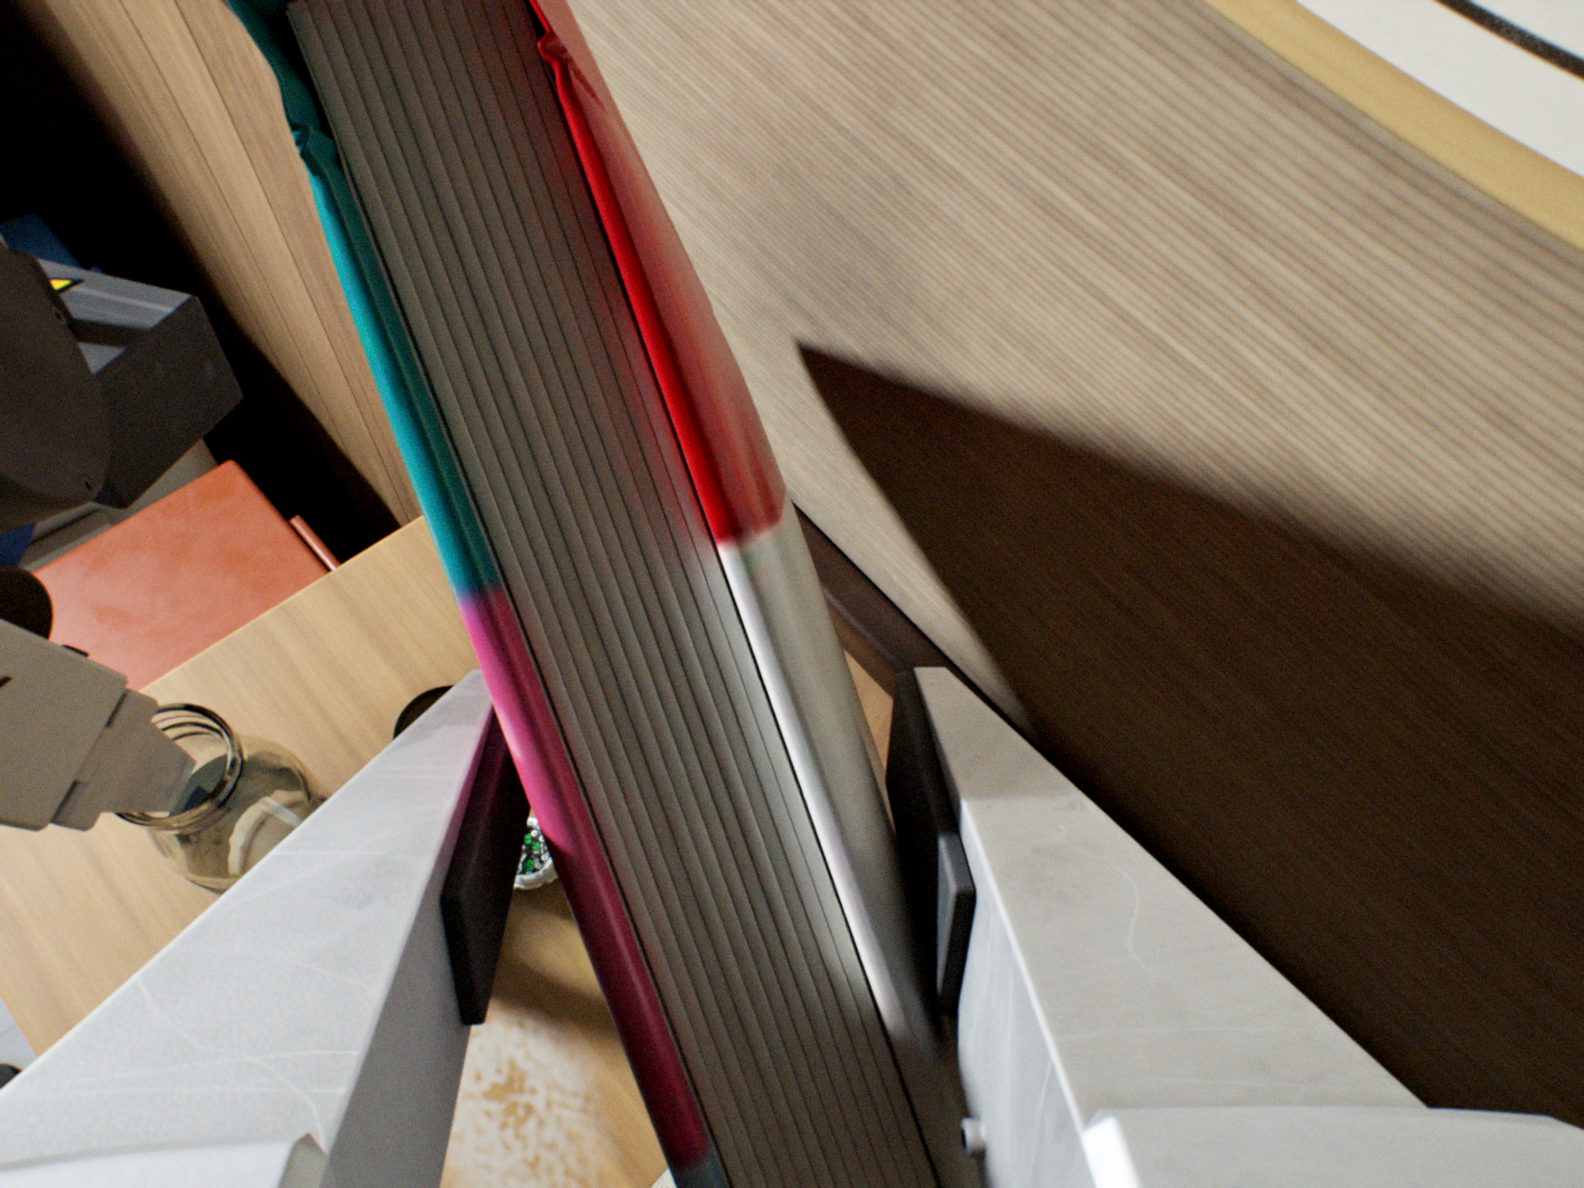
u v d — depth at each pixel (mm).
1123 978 76
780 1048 99
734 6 231
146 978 74
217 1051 69
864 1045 99
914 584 323
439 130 89
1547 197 129
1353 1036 286
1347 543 190
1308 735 228
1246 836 268
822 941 98
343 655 506
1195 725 257
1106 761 299
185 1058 68
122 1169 57
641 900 98
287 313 843
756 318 302
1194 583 227
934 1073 96
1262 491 198
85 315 251
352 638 510
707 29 242
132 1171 57
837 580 341
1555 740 182
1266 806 254
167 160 844
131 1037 69
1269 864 268
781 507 127
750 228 277
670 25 252
